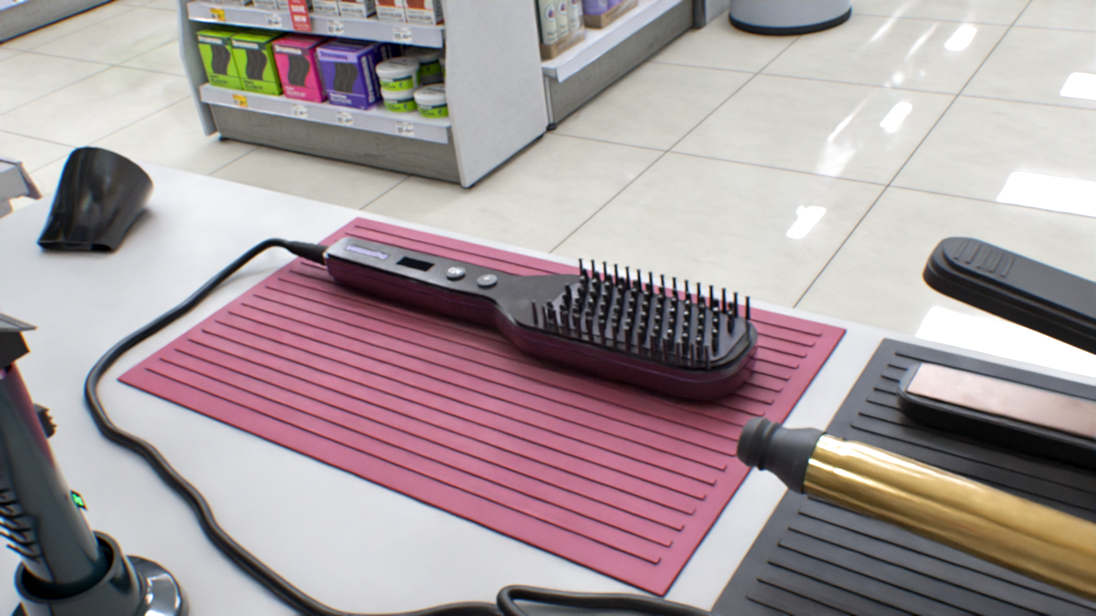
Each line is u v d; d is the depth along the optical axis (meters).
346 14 2.803
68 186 0.772
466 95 2.700
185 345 0.643
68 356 0.652
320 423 0.562
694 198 2.639
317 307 0.663
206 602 0.466
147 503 0.527
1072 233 2.300
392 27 2.704
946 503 0.381
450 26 2.587
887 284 2.216
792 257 2.350
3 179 0.924
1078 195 2.433
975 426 0.484
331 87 2.916
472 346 0.605
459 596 0.452
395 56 2.924
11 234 0.811
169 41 4.313
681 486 0.488
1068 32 3.272
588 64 3.180
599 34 3.194
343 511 0.505
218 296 0.693
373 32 2.746
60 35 4.580
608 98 3.255
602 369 0.554
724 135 2.931
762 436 0.418
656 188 2.709
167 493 0.531
